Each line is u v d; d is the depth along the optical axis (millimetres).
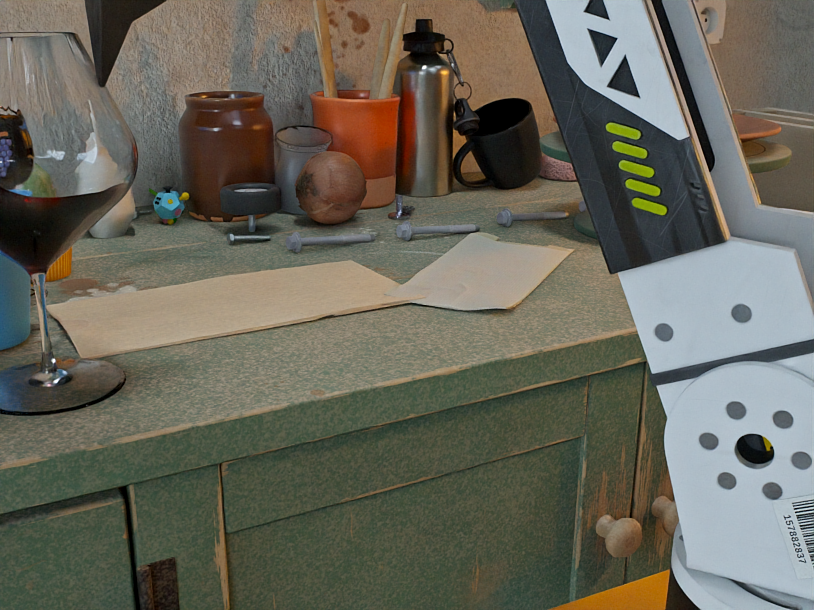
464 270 829
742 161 331
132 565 583
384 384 606
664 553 821
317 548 638
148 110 1076
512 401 683
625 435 753
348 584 660
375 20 1186
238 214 945
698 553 314
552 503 741
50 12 995
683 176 285
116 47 516
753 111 1348
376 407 607
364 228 997
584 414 724
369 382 606
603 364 699
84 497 548
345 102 1036
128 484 537
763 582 307
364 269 834
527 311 742
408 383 614
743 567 308
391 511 662
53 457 509
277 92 1148
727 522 306
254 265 860
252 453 570
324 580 649
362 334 690
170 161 1105
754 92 1562
